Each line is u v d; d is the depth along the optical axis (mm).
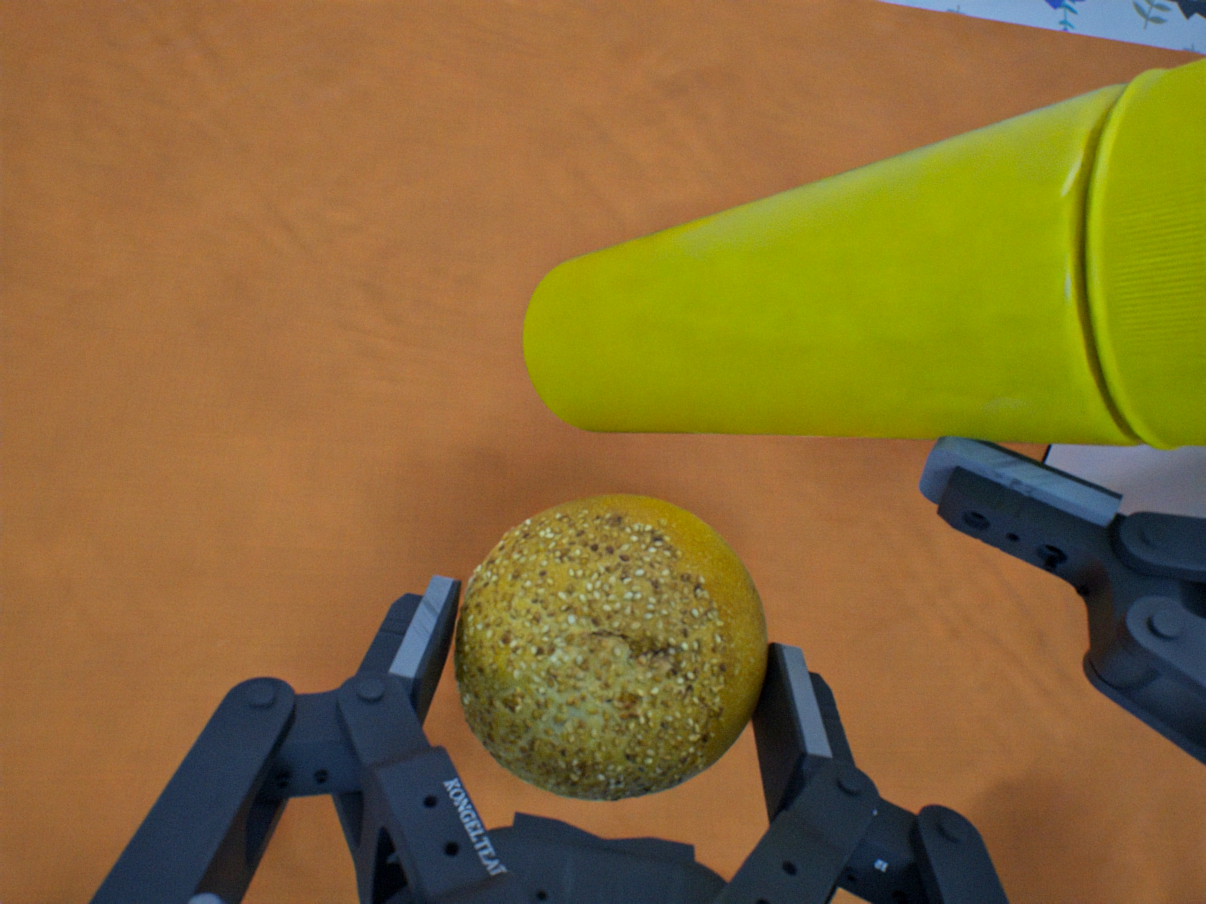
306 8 467
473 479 388
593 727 163
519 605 169
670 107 490
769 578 397
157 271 396
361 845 133
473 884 108
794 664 178
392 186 436
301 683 343
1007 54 561
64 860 307
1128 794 392
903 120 521
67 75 424
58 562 343
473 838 115
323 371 393
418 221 432
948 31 559
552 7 501
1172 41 600
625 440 409
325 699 146
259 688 137
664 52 505
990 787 381
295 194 424
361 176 435
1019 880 368
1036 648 410
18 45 425
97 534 349
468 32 482
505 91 472
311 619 353
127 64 433
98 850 310
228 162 424
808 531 410
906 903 141
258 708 135
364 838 131
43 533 346
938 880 131
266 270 406
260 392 384
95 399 369
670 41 509
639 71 496
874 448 433
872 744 378
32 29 430
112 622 339
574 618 165
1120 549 153
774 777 165
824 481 421
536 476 394
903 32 550
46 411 363
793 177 488
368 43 466
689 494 405
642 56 500
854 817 140
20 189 398
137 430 368
